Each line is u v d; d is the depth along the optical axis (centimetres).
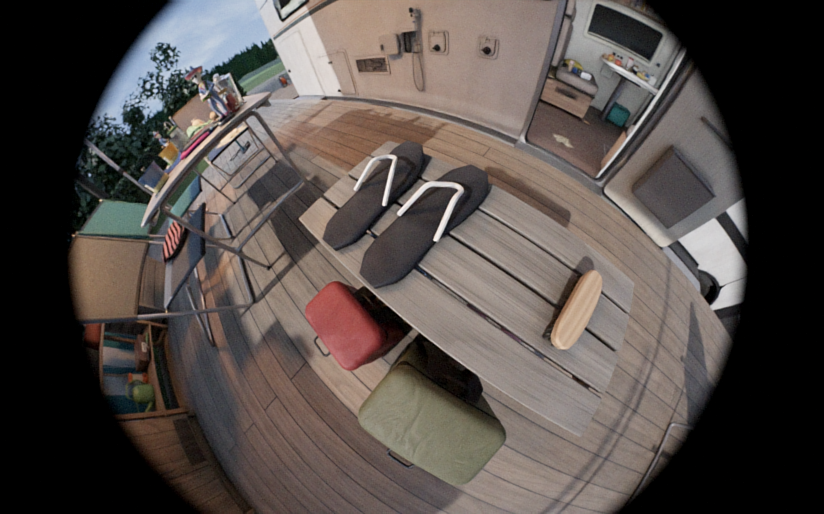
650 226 63.2
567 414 13.3
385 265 24.7
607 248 70.7
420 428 22.5
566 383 15.4
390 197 30.0
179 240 51.5
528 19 45.1
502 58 74.3
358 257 27.3
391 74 133.8
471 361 19.2
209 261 102.2
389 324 56.0
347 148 131.0
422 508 31.8
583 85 95.1
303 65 176.9
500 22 55.1
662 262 57.3
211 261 101.7
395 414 24.1
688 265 48.3
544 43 51.4
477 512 27.3
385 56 117.7
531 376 17.0
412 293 24.0
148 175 25.3
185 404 50.4
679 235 44.6
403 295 24.0
